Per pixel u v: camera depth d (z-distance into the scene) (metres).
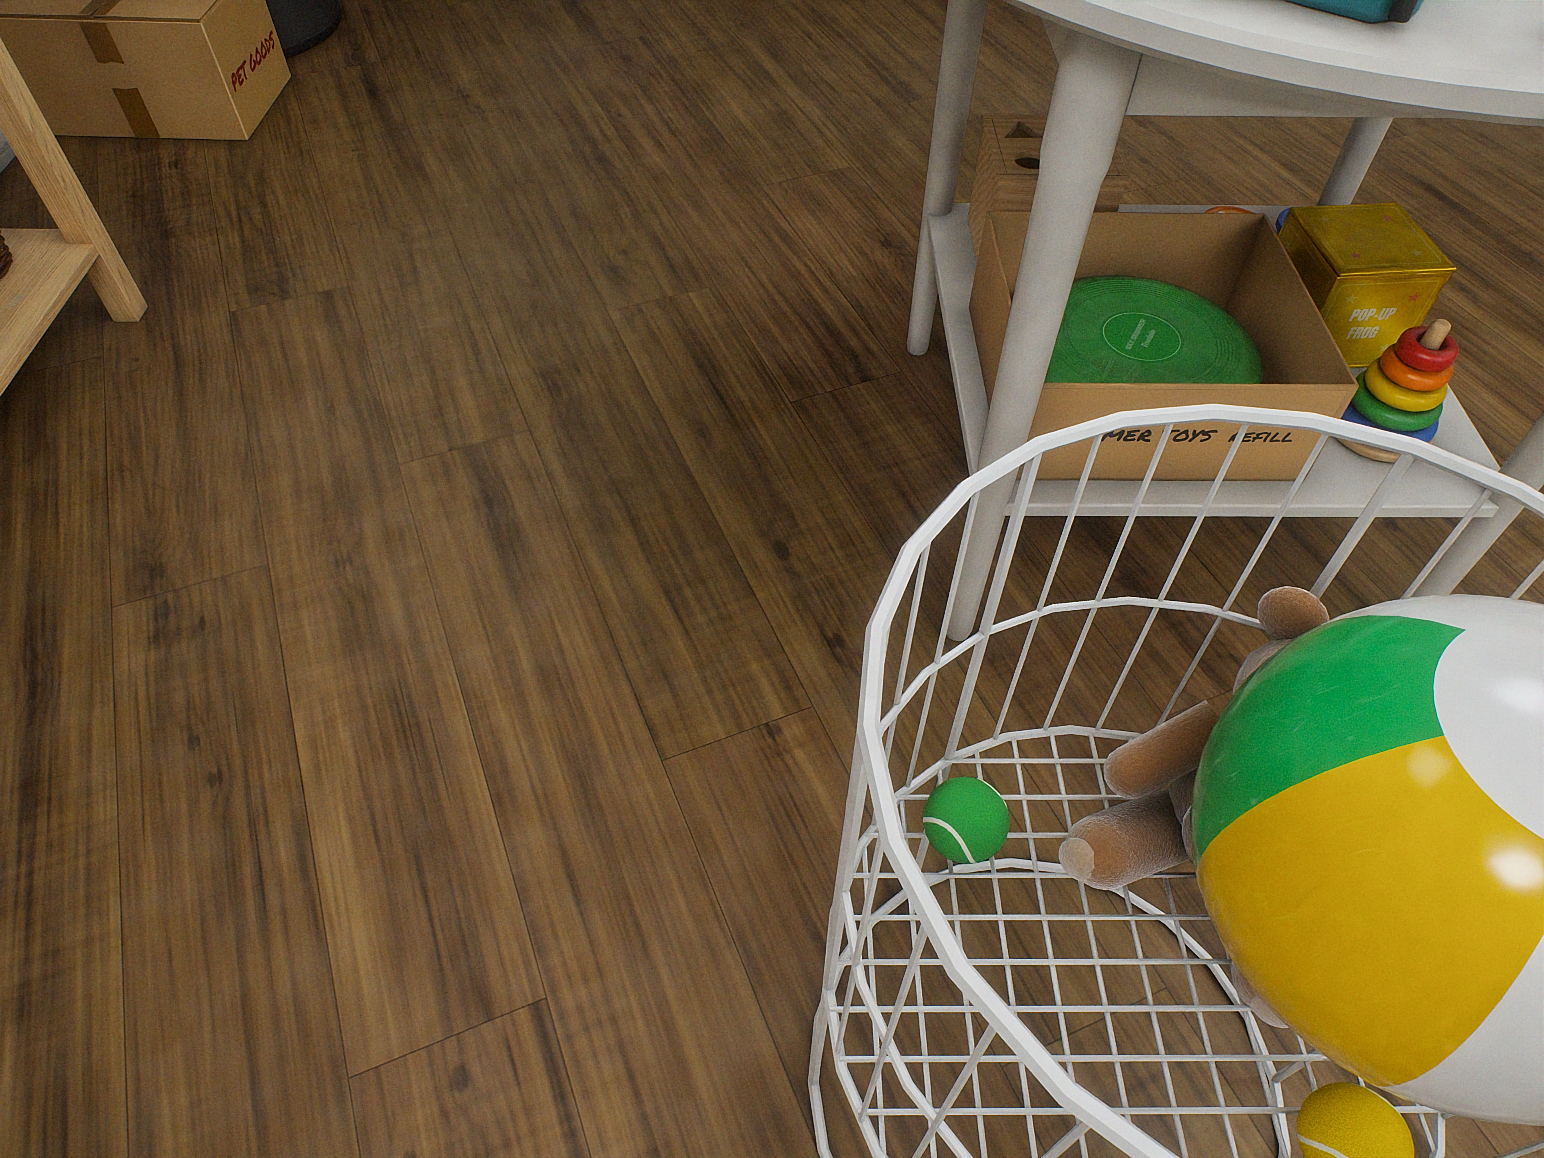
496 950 1.014
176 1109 0.922
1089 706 1.199
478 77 2.138
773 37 2.271
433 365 1.564
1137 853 0.729
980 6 1.196
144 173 1.891
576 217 1.819
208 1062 0.947
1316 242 1.141
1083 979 1.004
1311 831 0.437
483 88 2.109
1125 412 0.586
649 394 1.529
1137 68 0.730
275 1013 0.975
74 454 1.436
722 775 1.137
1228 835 0.480
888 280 1.715
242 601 1.279
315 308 1.648
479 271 1.715
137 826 1.091
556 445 1.459
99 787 1.119
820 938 1.026
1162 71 0.731
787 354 1.591
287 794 1.116
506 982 0.995
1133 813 0.747
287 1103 0.927
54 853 1.071
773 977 1.001
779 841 1.090
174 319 1.626
